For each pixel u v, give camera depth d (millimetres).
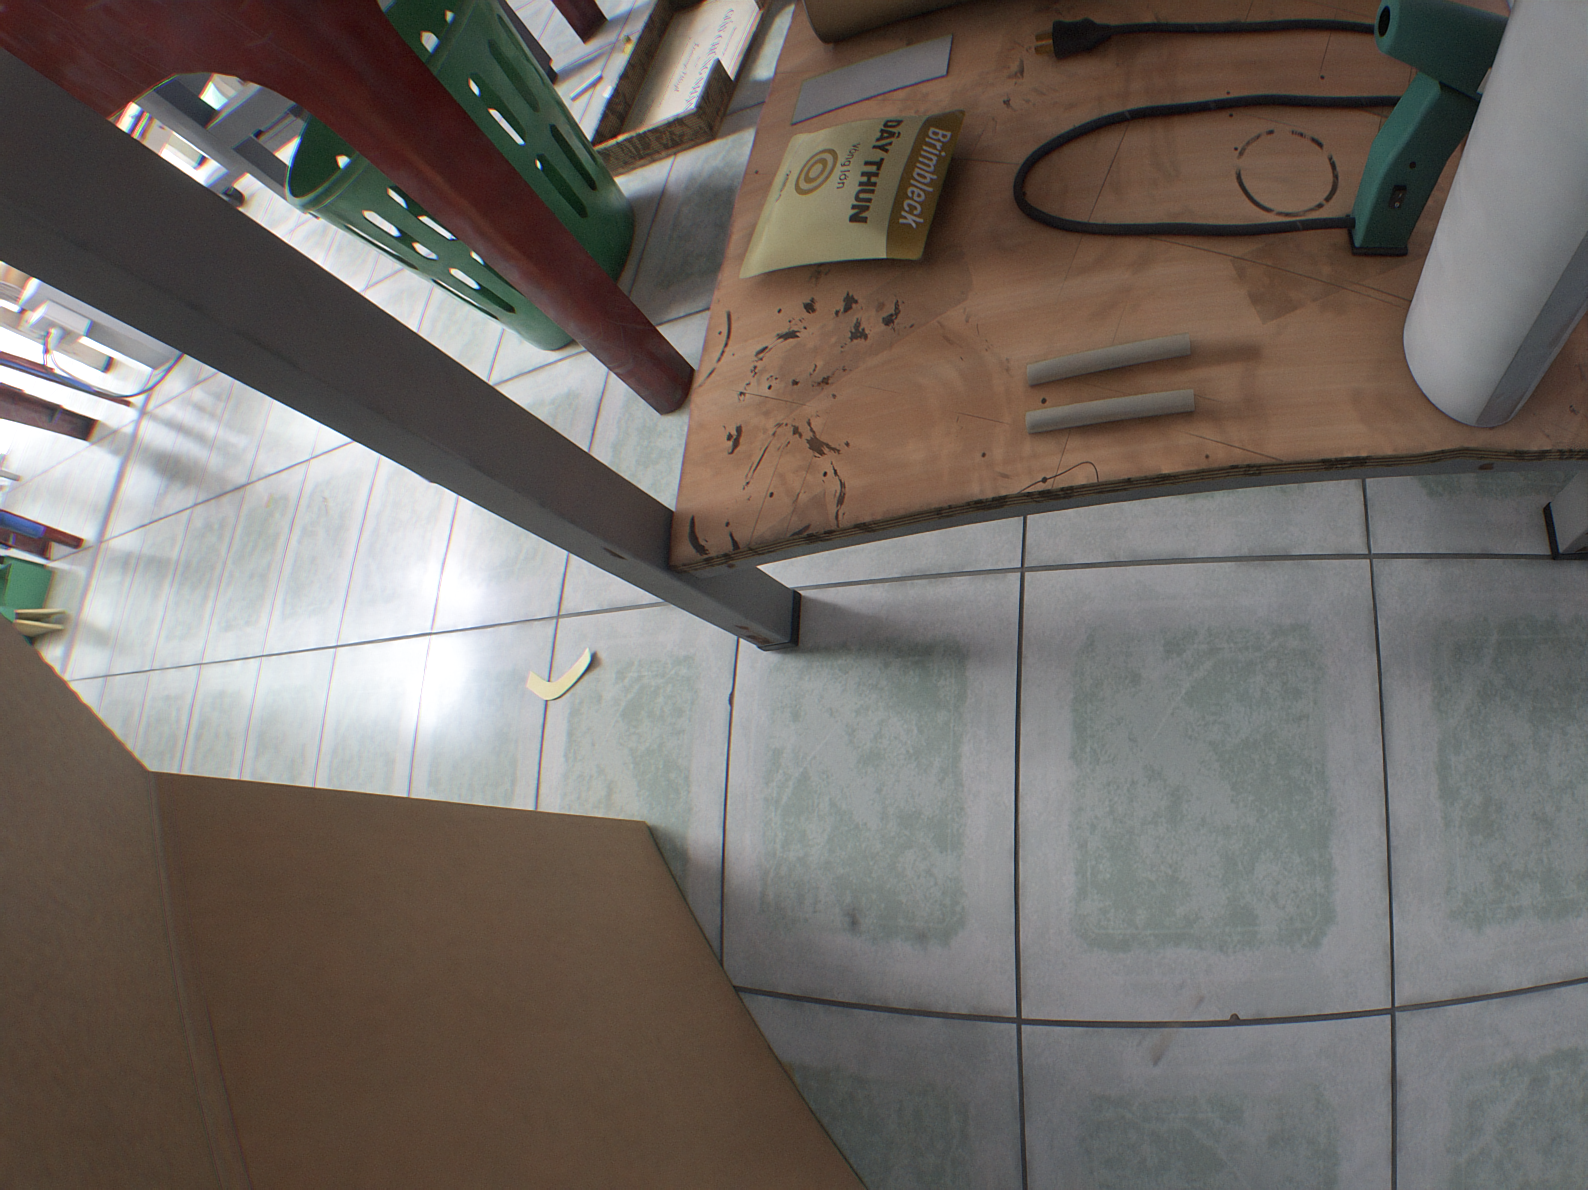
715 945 477
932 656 517
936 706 510
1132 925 480
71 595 593
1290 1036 464
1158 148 400
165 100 445
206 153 648
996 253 386
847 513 357
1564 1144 441
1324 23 417
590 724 512
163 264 88
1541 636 513
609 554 317
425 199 293
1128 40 423
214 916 141
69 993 77
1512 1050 457
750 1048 437
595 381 585
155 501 620
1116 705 508
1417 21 243
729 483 363
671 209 628
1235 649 514
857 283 387
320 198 300
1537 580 521
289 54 187
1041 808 496
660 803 498
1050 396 366
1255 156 397
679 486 365
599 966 348
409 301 645
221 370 117
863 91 422
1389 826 490
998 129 408
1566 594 519
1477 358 308
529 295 396
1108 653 515
